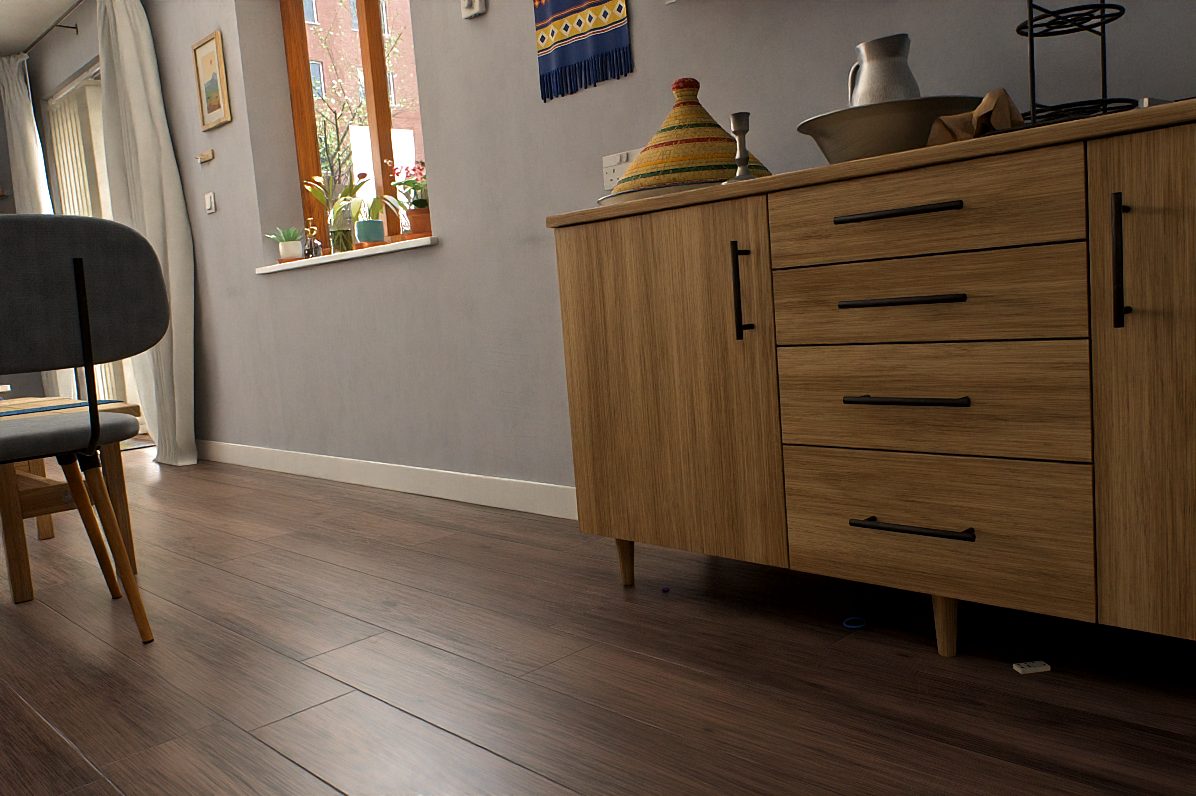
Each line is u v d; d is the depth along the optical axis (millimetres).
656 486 1841
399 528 2735
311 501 3257
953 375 1381
